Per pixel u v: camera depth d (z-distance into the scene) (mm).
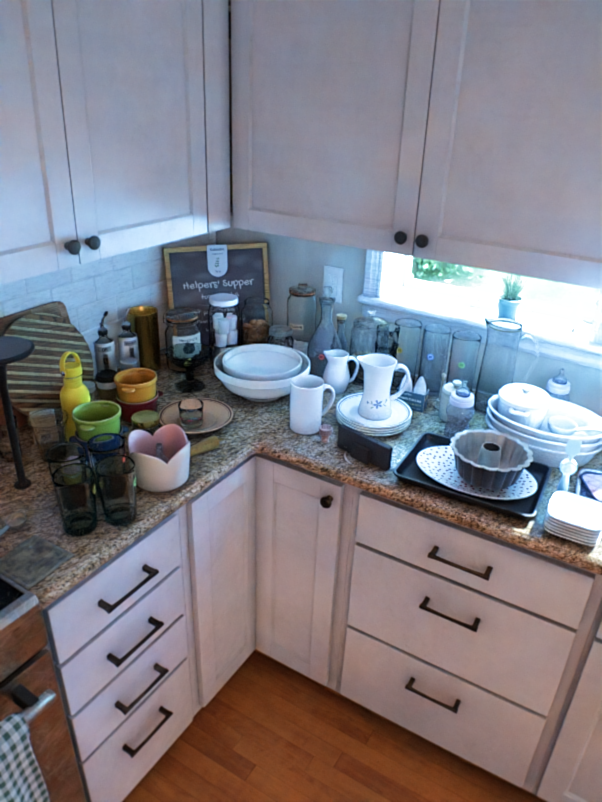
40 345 1626
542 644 1379
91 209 1350
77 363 1509
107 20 1259
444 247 1479
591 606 1301
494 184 1372
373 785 1701
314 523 1629
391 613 1592
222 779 1703
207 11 1483
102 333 1743
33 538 1221
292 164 1618
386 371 1596
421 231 1495
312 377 1649
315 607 1740
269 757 1767
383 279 1951
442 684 1589
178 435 1449
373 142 1482
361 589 1617
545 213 1338
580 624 1331
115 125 1351
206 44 1511
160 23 1379
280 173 1647
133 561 1310
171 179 1543
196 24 1464
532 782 1576
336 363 1820
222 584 1685
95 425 1417
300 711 1908
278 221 1698
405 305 1913
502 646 1441
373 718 1893
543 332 1734
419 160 1434
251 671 2037
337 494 1540
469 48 1295
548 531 1277
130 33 1317
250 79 1587
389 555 1539
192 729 1838
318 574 1683
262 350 1915
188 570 1543
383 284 1957
